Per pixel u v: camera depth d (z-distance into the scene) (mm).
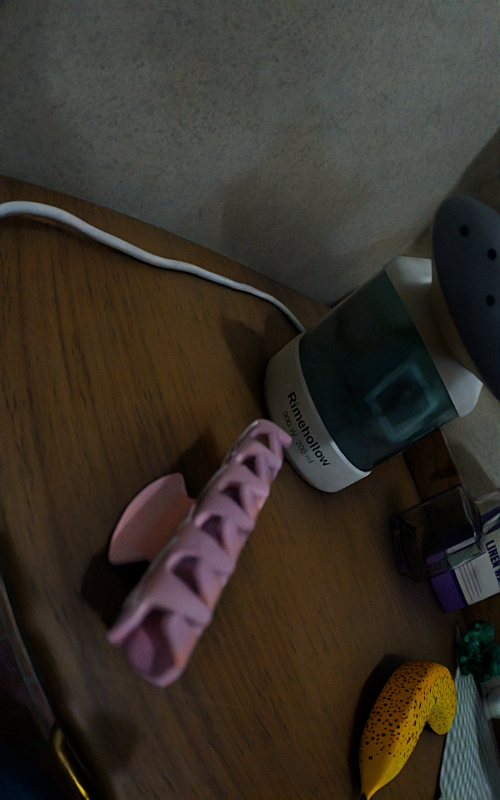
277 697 116
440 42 164
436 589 324
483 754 251
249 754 91
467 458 433
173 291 196
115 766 60
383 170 296
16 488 82
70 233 145
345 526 231
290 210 298
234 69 154
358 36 154
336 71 177
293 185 269
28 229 123
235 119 188
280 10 127
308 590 167
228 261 281
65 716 61
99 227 166
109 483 110
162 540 104
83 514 97
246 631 124
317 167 260
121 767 61
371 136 247
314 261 402
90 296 141
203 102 167
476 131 278
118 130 156
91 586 88
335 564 198
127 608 62
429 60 181
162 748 73
